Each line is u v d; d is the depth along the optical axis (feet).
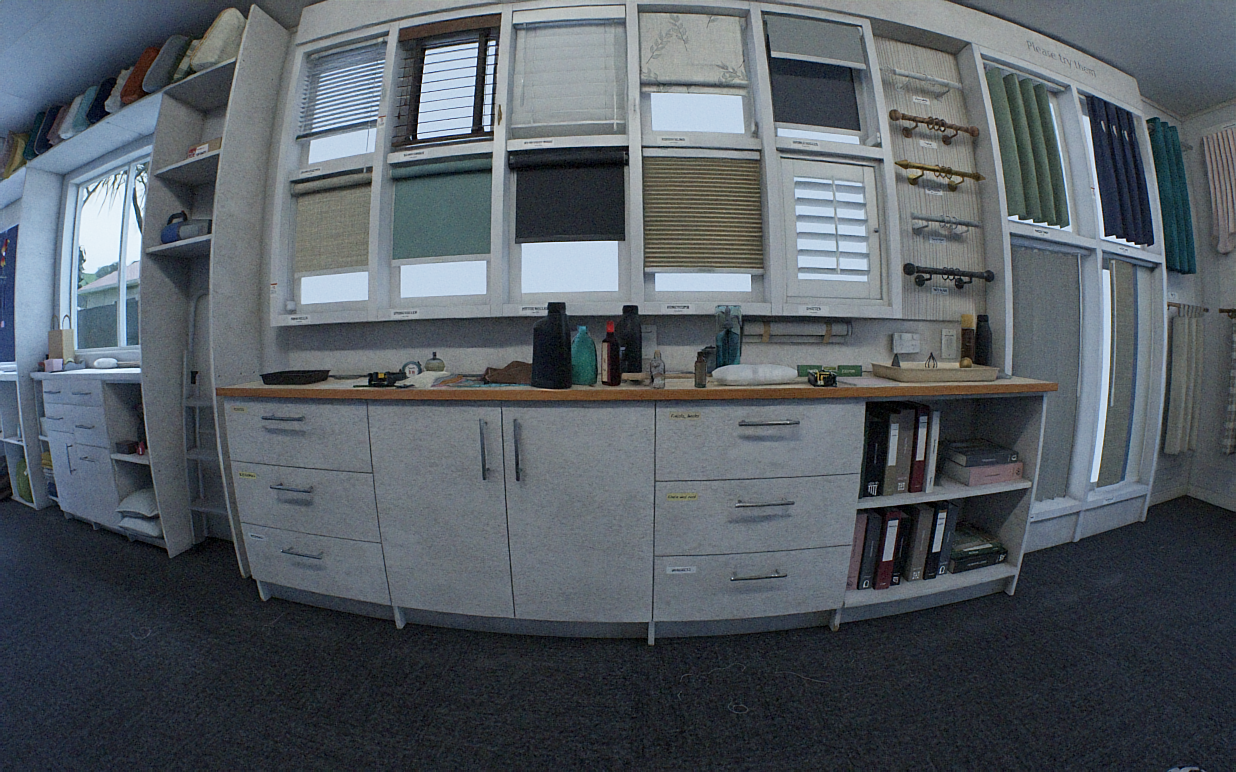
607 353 4.709
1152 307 5.415
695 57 5.428
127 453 5.505
